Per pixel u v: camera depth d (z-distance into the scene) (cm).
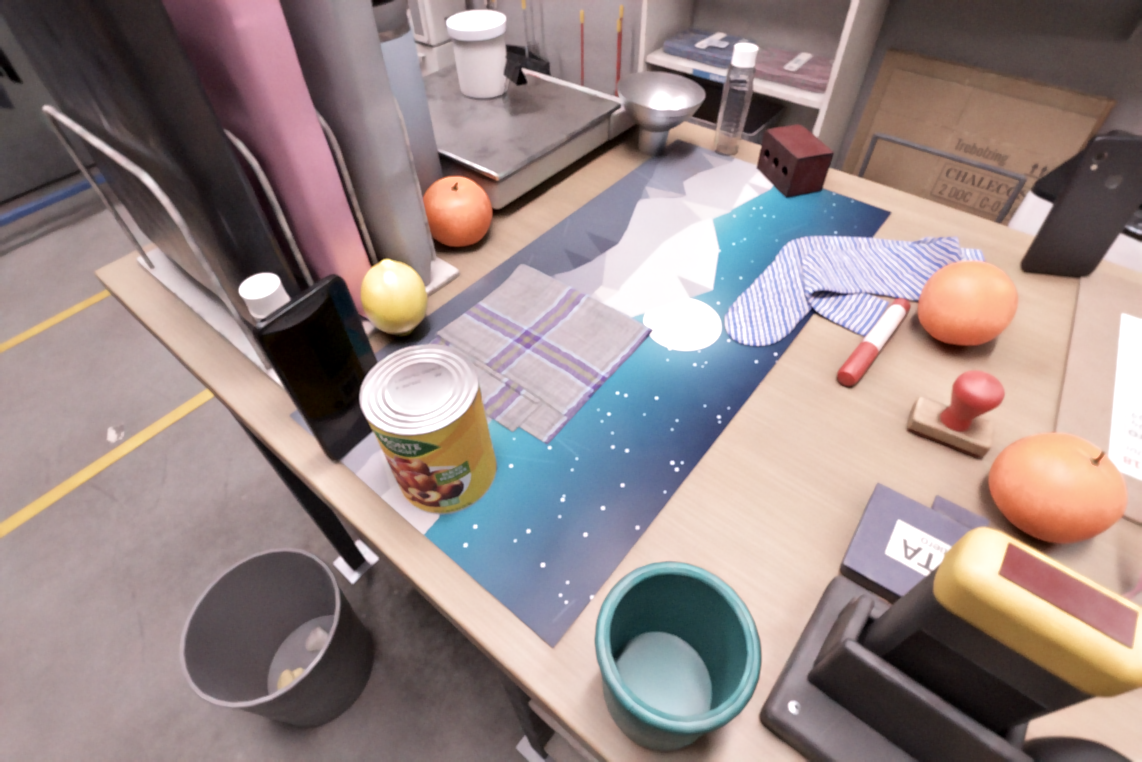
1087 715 32.4
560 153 70.6
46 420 151.4
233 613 98.5
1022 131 158.2
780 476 43.7
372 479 44.1
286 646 111.6
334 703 98.3
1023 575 20.7
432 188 60.3
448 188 59.8
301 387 38.8
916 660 26.0
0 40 203.2
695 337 53.5
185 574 122.3
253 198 41.4
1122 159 49.1
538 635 36.3
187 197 39.5
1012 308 47.6
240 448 144.0
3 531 129.5
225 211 40.2
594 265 61.0
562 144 70.3
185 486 136.9
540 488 43.3
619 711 29.2
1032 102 153.7
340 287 37.9
